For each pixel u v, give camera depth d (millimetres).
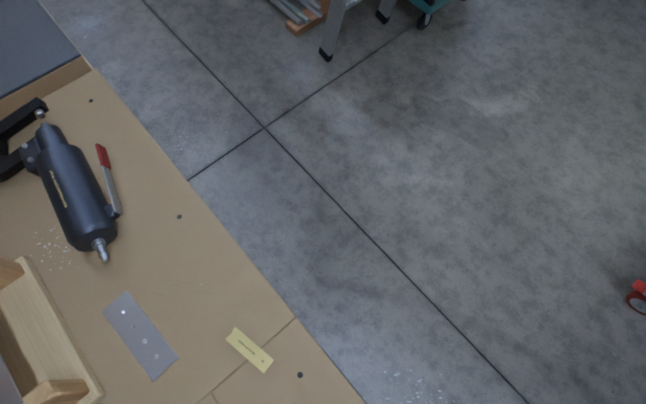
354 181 1582
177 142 1663
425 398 1258
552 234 1485
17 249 533
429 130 1682
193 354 477
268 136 1673
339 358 1309
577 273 1423
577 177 1585
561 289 1400
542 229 1494
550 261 1442
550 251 1458
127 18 1967
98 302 503
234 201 1548
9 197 565
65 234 490
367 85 1784
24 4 748
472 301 1384
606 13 1966
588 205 1534
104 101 635
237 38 1908
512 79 1795
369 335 1338
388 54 1861
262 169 1607
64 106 632
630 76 1799
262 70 1824
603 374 1285
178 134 1679
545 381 1277
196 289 509
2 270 468
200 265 522
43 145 545
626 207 1530
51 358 459
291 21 1901
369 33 1917
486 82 1788
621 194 1553
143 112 1728
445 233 1489
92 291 509
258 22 1952
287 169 1606
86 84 650
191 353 477
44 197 565
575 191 1559
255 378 465
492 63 1835
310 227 1501
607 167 1603
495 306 1376
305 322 1357
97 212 497
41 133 552
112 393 459
